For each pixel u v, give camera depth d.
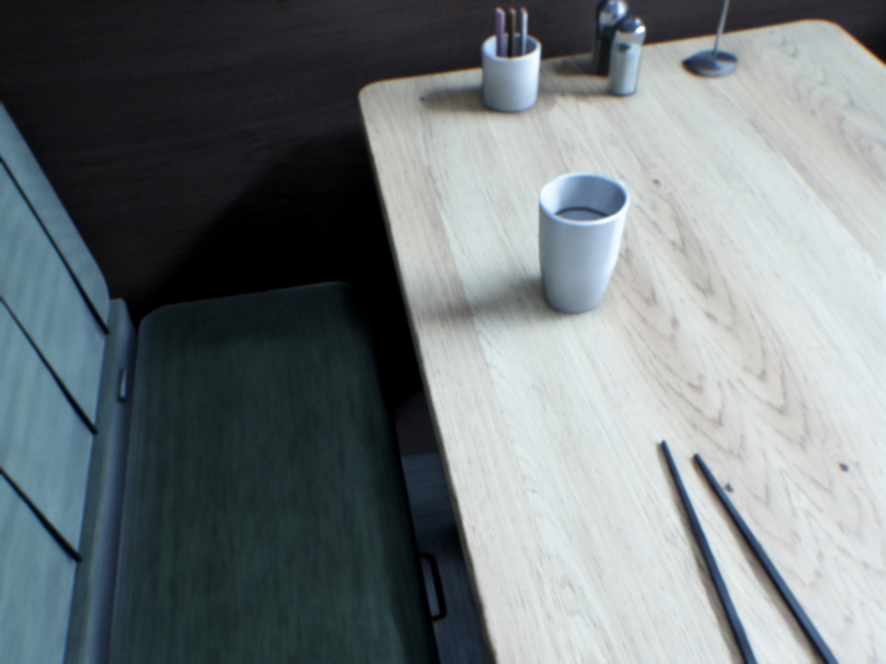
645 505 0.635
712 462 0.660
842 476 0.645
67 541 0.884
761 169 0.930
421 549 1.552
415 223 0.893
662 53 1.123
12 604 0.762
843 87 1.039
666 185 0.919
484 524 0.629
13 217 0.953
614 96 1.053
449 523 1.589
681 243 0.849
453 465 0.669
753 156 0.948
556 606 0.580
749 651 0.546
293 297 1.285
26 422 0.867
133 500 1.042
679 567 0.597
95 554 0.978
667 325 0.769
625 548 0.610
